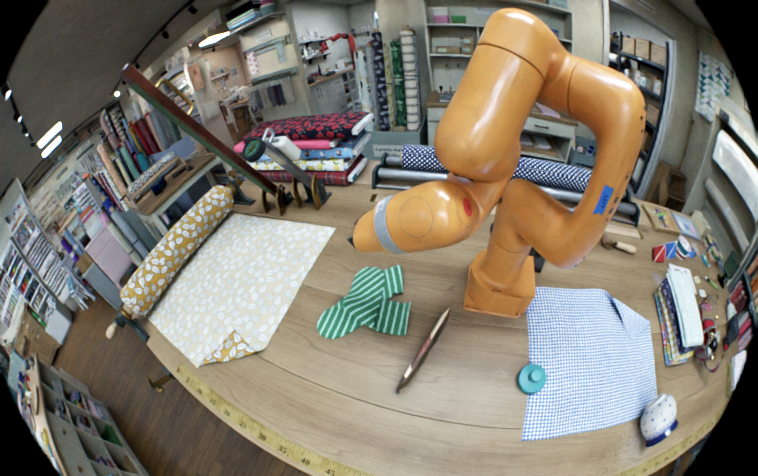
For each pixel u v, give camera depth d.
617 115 0.135
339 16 4.417
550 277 0.502
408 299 0.536
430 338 0.405
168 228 1.948
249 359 0.463
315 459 0.303
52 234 2.485
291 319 0.533
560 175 0.629
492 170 0.221
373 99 2.033
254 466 0.796
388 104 2.013
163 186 1.515
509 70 0.166
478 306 0.484
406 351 0.449
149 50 1.997
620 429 0.185
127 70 0.251
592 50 1.117
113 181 1.496
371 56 1.779
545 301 0.459
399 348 0.455
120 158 1.668
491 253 0.416
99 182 1.704
